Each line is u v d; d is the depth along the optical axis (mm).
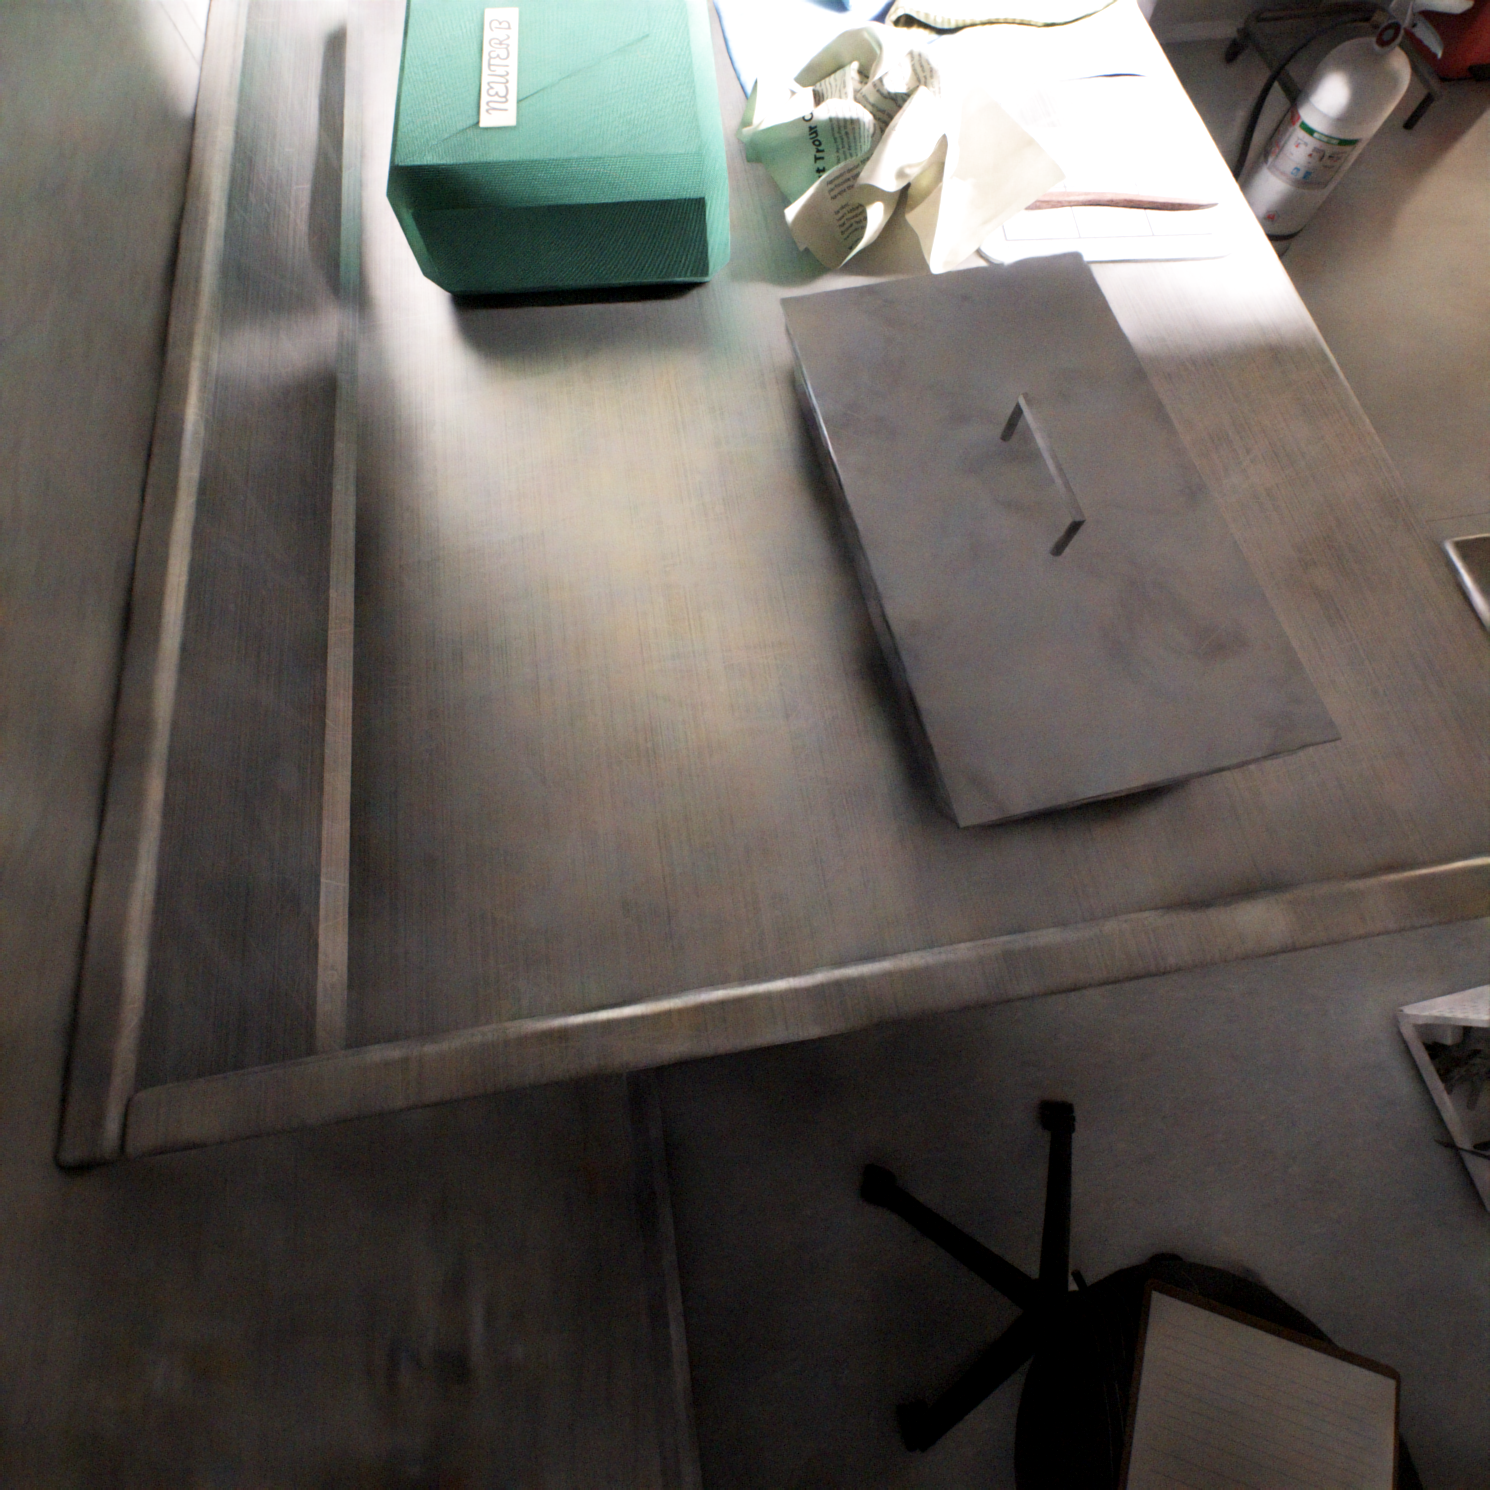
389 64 497
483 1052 200
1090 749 287
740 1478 960
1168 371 416
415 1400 348
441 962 303
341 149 453
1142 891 317
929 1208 1067
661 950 306
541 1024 204
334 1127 317
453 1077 198
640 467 388
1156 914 218
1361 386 1604
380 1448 314
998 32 508
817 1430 978
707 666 350
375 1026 294
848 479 329
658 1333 935
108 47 281
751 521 378
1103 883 318
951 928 311
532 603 360
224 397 291
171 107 315
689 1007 205
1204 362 419
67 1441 184
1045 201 450
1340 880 240
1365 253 1743
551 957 304
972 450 335
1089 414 343
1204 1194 1078
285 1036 267
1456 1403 999
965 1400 906
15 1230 180
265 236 343
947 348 356
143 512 257
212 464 276
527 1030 203
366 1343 316
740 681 347
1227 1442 580
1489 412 1585
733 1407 985
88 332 248
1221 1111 1116
